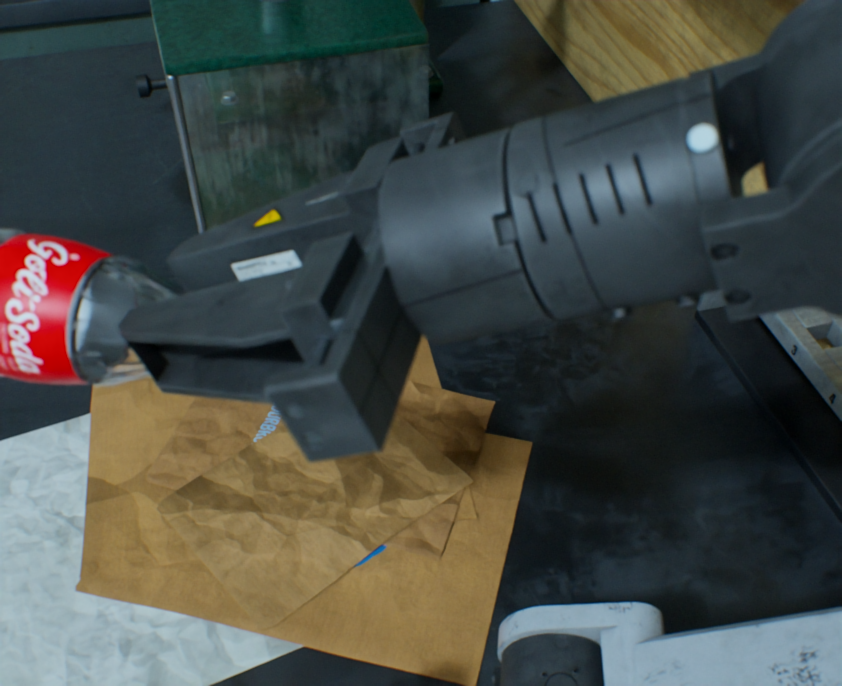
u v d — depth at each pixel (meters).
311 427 0.235
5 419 0.781
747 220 0.218
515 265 0.250
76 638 0.647
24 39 1.335
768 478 0.759
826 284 0.229
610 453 0.772
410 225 0.257
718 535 0.720
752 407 0.811
